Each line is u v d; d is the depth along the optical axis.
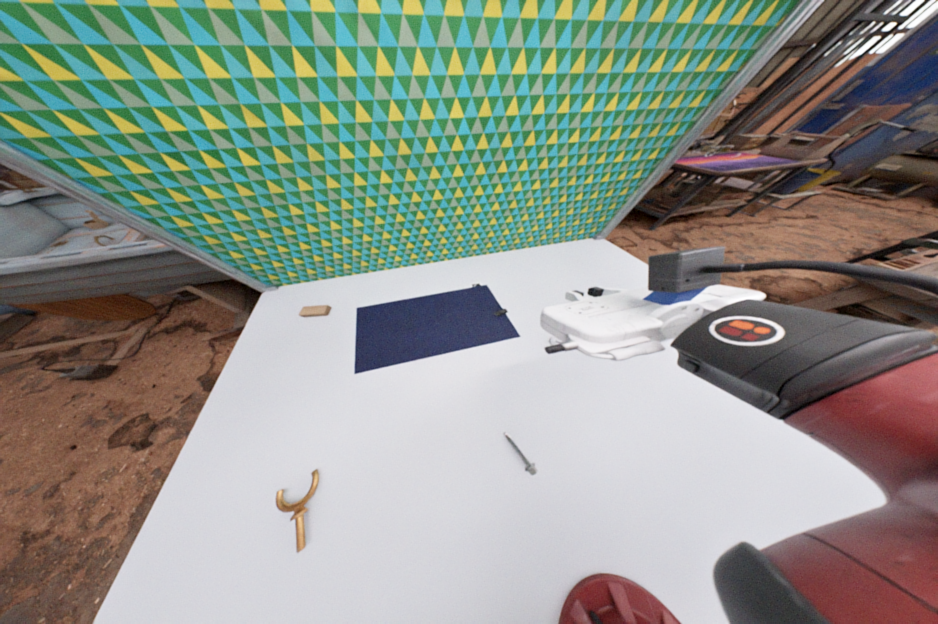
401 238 0.705
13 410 1.093
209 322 1.491
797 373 0.087
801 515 0.341
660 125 0.554
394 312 0.674
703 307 0.171
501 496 0.364
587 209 0.793
